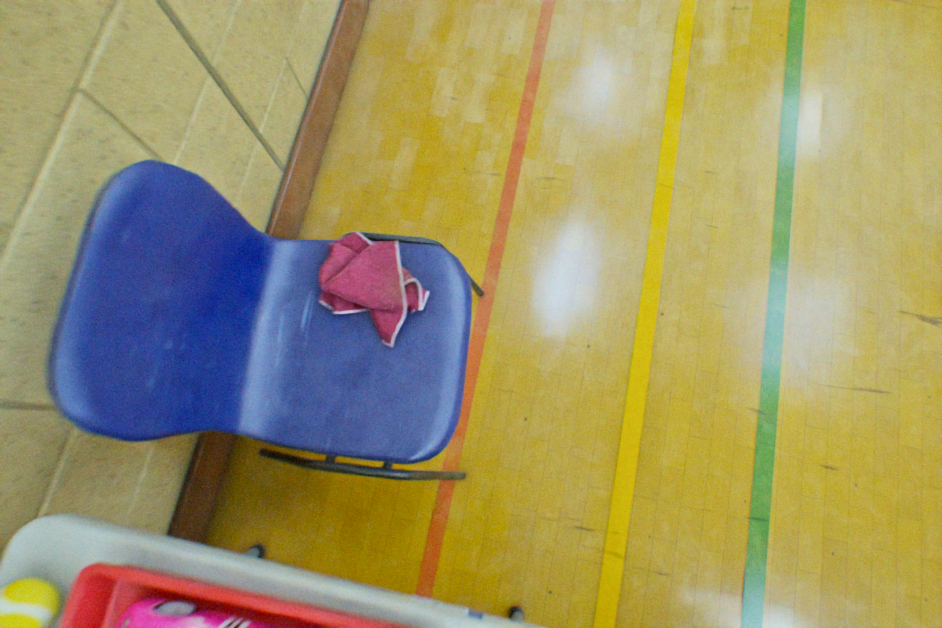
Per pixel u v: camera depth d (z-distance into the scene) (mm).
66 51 694
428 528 1300
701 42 1624
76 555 609
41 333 742
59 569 606
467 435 1352
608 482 1315
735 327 1403
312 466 940
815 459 1316
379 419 917
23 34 634
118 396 680
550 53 1627
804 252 1449
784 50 1610
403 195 1521
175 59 895
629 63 1612
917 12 1631
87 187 770
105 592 582
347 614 572
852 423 1335
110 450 930
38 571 606
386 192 1525
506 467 1330
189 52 926
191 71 941
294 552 1293
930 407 1339
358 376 945
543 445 1341
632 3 1666
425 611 588
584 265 1456
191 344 805
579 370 1386
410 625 583
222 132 1071
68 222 750
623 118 1565
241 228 892
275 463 1347
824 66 1592
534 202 1506
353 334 967
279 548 1297
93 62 740
